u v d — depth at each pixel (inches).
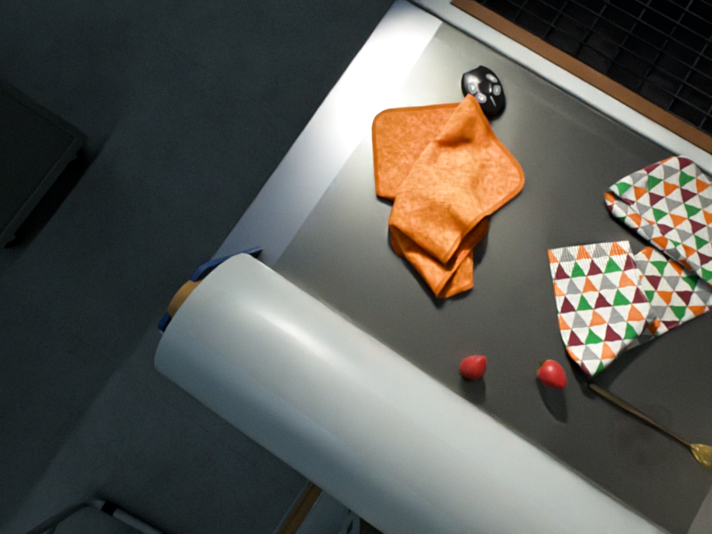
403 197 17.45
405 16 19.57
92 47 57.38
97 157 55.36
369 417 11.80
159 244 53.72
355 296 17.92
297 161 18.77
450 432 12.09
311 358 12.17
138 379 51.60
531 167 18.51
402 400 12.22
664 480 16.77
